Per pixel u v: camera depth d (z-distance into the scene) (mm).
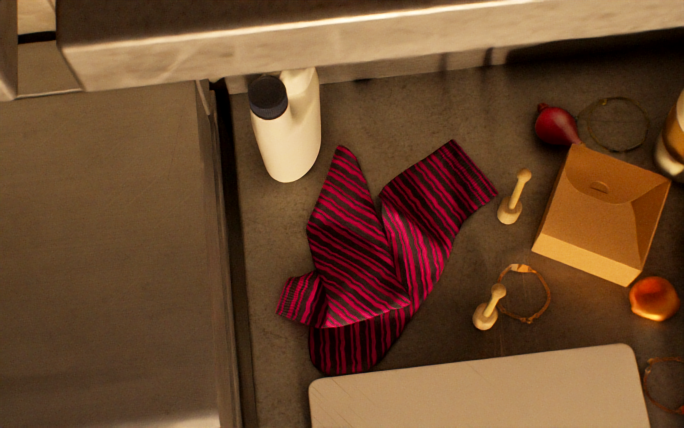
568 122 955
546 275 939
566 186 910
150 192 851
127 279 825
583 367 898
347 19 300
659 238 949
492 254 947
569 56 1014
